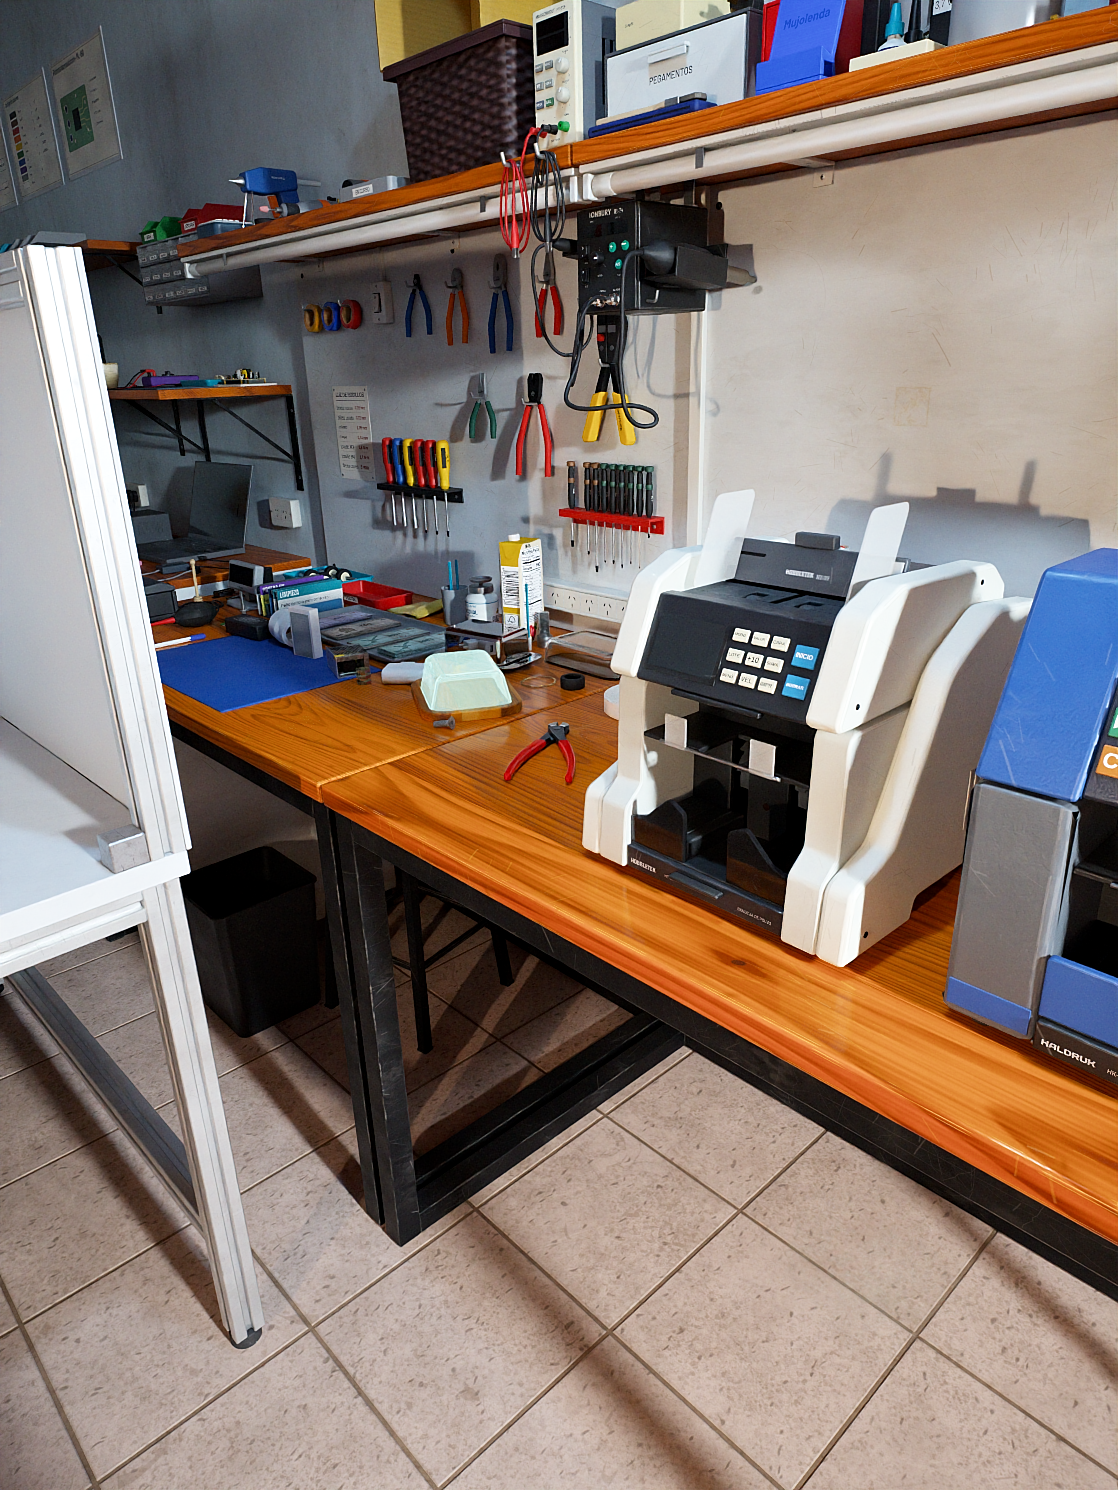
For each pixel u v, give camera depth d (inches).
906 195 48.88
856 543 56.05
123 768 41.59
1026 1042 29.24
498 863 40.77
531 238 67.96
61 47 114.87
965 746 34.24
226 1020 79.69
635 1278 56.99
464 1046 76.94
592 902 37.59
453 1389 51.12
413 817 45.21
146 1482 47.26
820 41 40.19
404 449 82.75
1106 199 42.78
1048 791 26.24
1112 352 44.17
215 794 81.14
